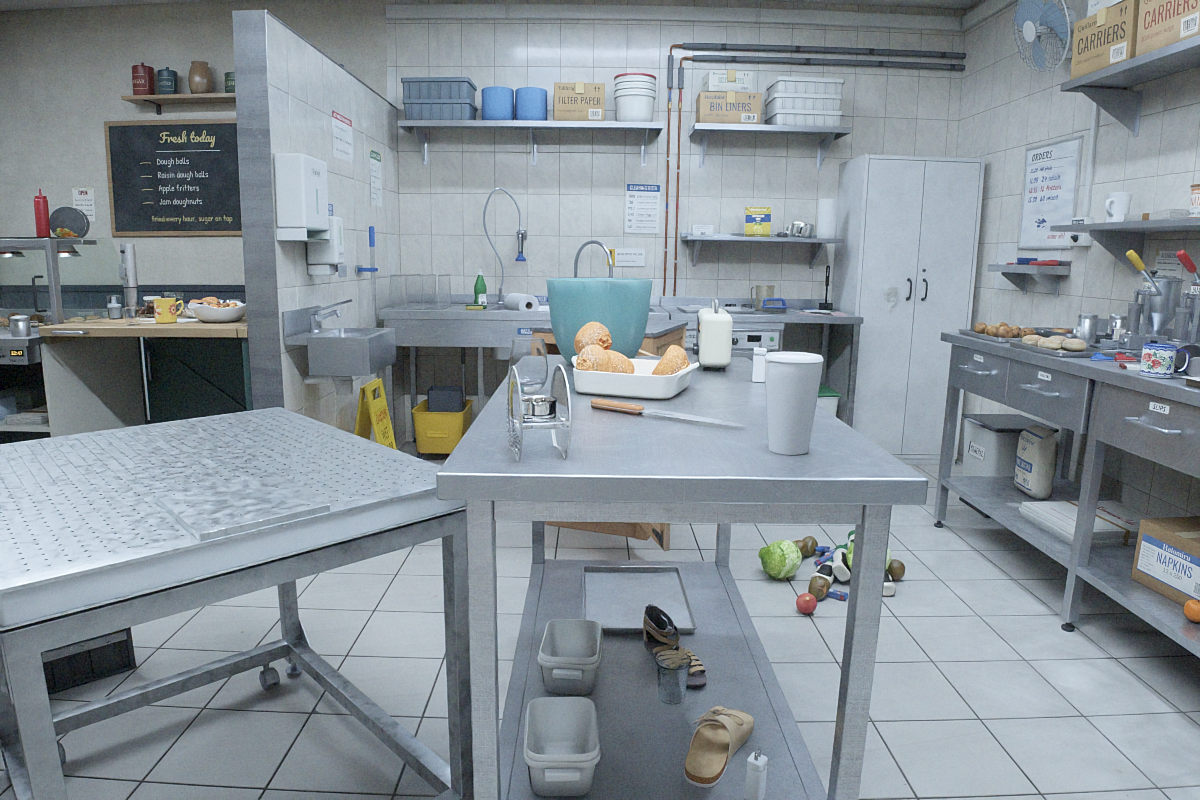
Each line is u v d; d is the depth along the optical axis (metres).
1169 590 2.107
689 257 4.673
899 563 2.782
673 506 1.099
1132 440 2.092
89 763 1.704
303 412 3.132
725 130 4.454
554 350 3.397
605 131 4.535
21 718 0.923
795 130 4.240
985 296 4.205
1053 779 1.698
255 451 1.562
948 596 2.687
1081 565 2.362
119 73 4.474
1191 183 2.660
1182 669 2.159
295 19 4.417
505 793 1.336
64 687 1.996
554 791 1.320
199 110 4.517
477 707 1.153
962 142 4.467
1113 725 1.898
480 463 1.099
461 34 4.435
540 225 4.642
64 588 0.943
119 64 4.464
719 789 1.352
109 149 4.543
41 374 3.582
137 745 1.782
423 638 2.361
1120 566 2.352
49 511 1.169
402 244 4.667
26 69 4.467
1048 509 2.749
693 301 4.706
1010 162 3.931
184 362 3.564
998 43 4.025
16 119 4.524
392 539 1.298
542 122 4.241
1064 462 3.329
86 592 0.963
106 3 4.361
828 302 4.702
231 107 4.514
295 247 3.011
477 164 4.575
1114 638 2.359
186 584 1.062
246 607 2.534
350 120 3.646
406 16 4.374
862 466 1.106
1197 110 2.618
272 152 2.762
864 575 1.109
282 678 2.109
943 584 2.789
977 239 4.197
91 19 4.413
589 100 4.250
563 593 2.161
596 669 1.759
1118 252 2.925
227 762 1.739
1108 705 1.990
